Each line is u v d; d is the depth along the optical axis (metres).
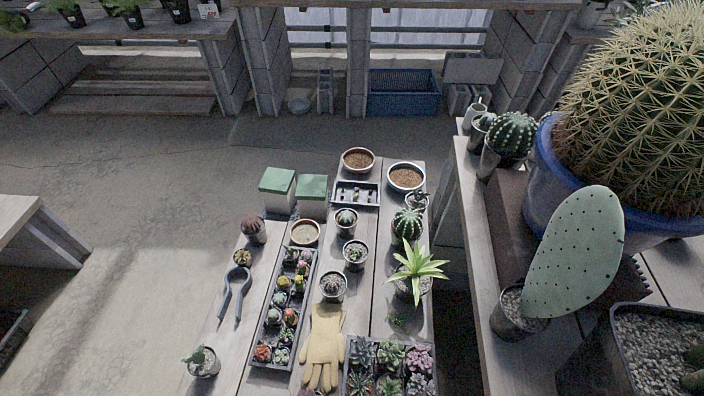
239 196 1.908
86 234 1.727
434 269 0.918
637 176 0.447
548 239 0.508
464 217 0.832
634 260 0.637
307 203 1.515
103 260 1.626
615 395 0.411
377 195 1.340
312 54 3.066
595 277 0.402
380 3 1.813
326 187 1.511
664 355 0.421
